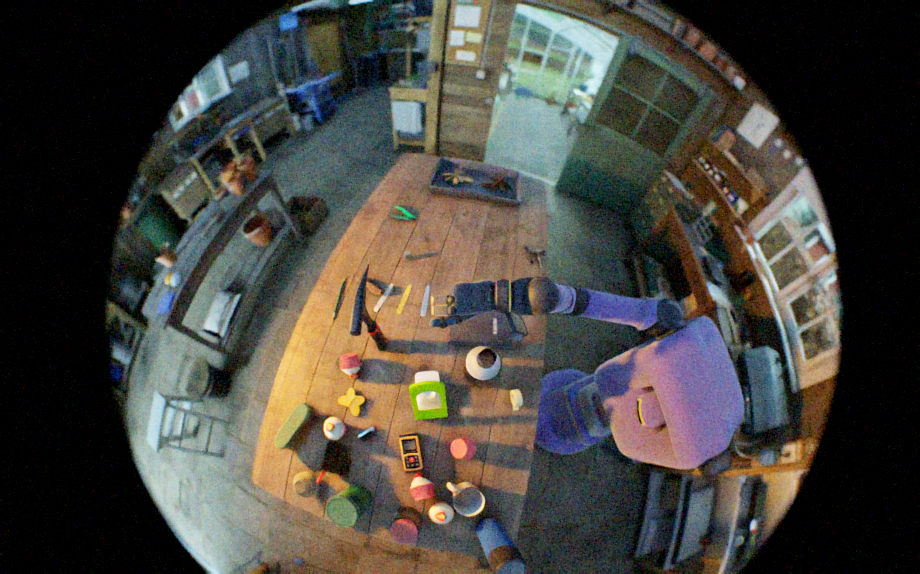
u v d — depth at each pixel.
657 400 0.555
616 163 2.072
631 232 2.525
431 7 1.281
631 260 2.141
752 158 0.864
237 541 0.703
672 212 1.505
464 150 2.418
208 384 0.961
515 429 0.698
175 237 1.380
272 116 2.069
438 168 1.135
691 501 0.870
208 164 1.566
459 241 0.975
